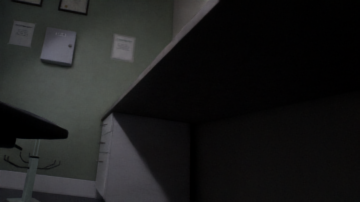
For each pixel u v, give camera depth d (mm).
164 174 1438
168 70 727
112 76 2078
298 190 823
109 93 2031
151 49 2206
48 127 571
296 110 877
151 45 2218
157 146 1480
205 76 737
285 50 528
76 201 1567
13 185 1722
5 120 400
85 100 1985
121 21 2247
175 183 1432
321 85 691
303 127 840
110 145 1444
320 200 748
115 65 2112
